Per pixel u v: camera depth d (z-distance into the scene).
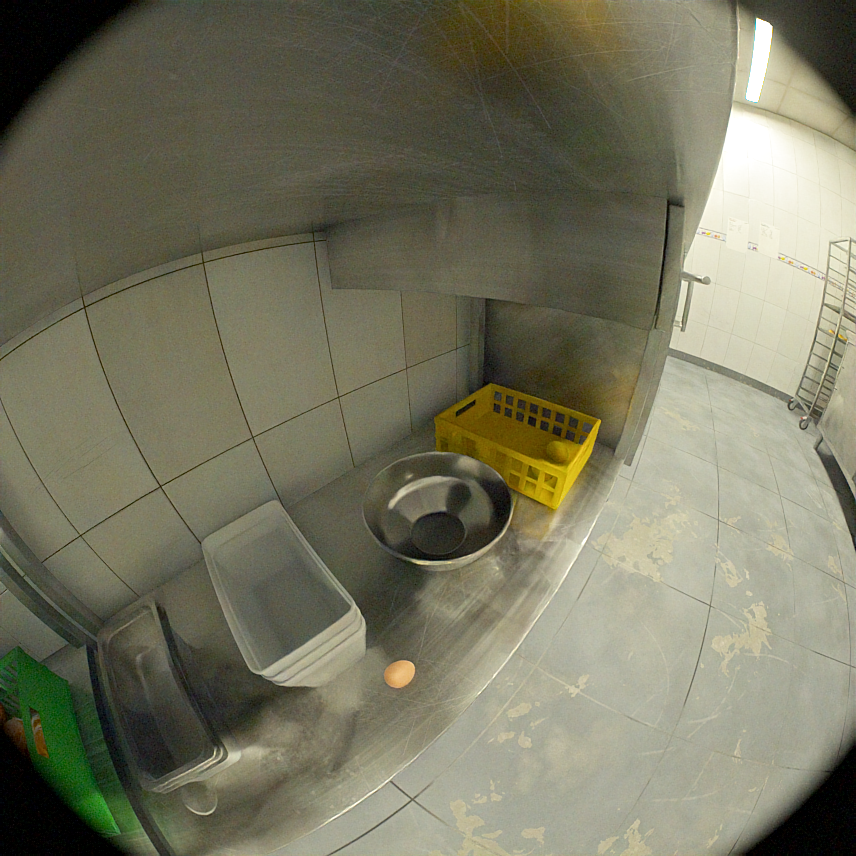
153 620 0.338
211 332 0.493
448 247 0.364
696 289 1.922
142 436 0.437
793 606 0.410
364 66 0.052
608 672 0.494
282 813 0.163
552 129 0.102
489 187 0.258
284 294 0.583
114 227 0.108
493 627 0.474
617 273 0.243
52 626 0.205
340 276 0.553
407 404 1.019
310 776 0.235
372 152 0.145
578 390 0.947
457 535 0.649
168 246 0.250
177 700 0.262
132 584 0.452
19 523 0.197
